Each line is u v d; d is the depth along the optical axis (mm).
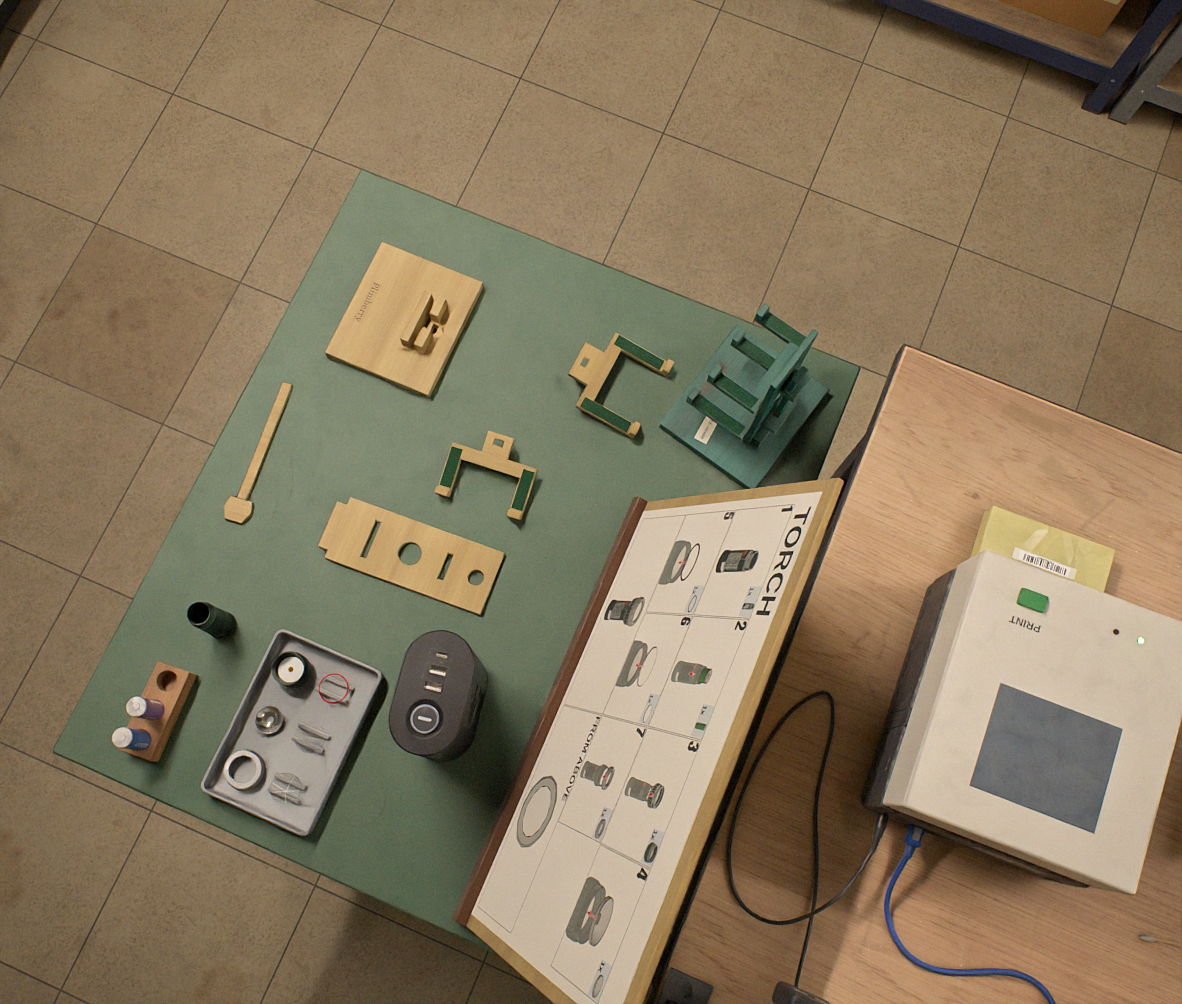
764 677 828
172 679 1118
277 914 1827
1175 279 2116
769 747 1036
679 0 2247
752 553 919
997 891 1008
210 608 1064
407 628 1138
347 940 1819
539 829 1013
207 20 2222
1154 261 2124
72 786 1871
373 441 1185
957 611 929
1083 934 1001
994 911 1004
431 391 1193
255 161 2150
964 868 1013
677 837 820
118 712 1115
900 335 2082
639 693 972
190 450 2012
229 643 1132
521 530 1164
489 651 1134
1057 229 2137
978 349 2077
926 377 1124
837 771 1032
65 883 1835
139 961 1808
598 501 1172
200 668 1126
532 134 2171
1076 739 883
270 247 2108
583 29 2228
